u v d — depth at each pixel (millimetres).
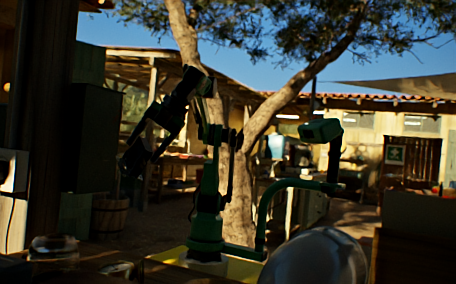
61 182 839
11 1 3392
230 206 3577
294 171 5478
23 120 775
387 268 495
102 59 3970
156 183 7231
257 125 3791
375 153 10157
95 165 876
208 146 3840
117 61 7029
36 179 779
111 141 919
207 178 1030
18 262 516
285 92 3856
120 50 6160
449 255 470
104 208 4046
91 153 861
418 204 505
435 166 7859
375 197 9970
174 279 670
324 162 10690
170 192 8439
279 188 994
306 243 454
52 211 823
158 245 4106
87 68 3874
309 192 5343
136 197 6270
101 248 812
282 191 5377
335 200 9920
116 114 927
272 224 4965
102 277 412
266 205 1016
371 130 10216
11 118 767
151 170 10110
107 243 3996
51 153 808
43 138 786
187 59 3211
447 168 9206
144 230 4720
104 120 890
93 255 760
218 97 3370
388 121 10059
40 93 770
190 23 4638
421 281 480
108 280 405
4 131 803
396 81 6196
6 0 3349
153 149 10111
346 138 10480
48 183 807
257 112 3903
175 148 12162
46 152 796
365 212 8197
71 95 846
